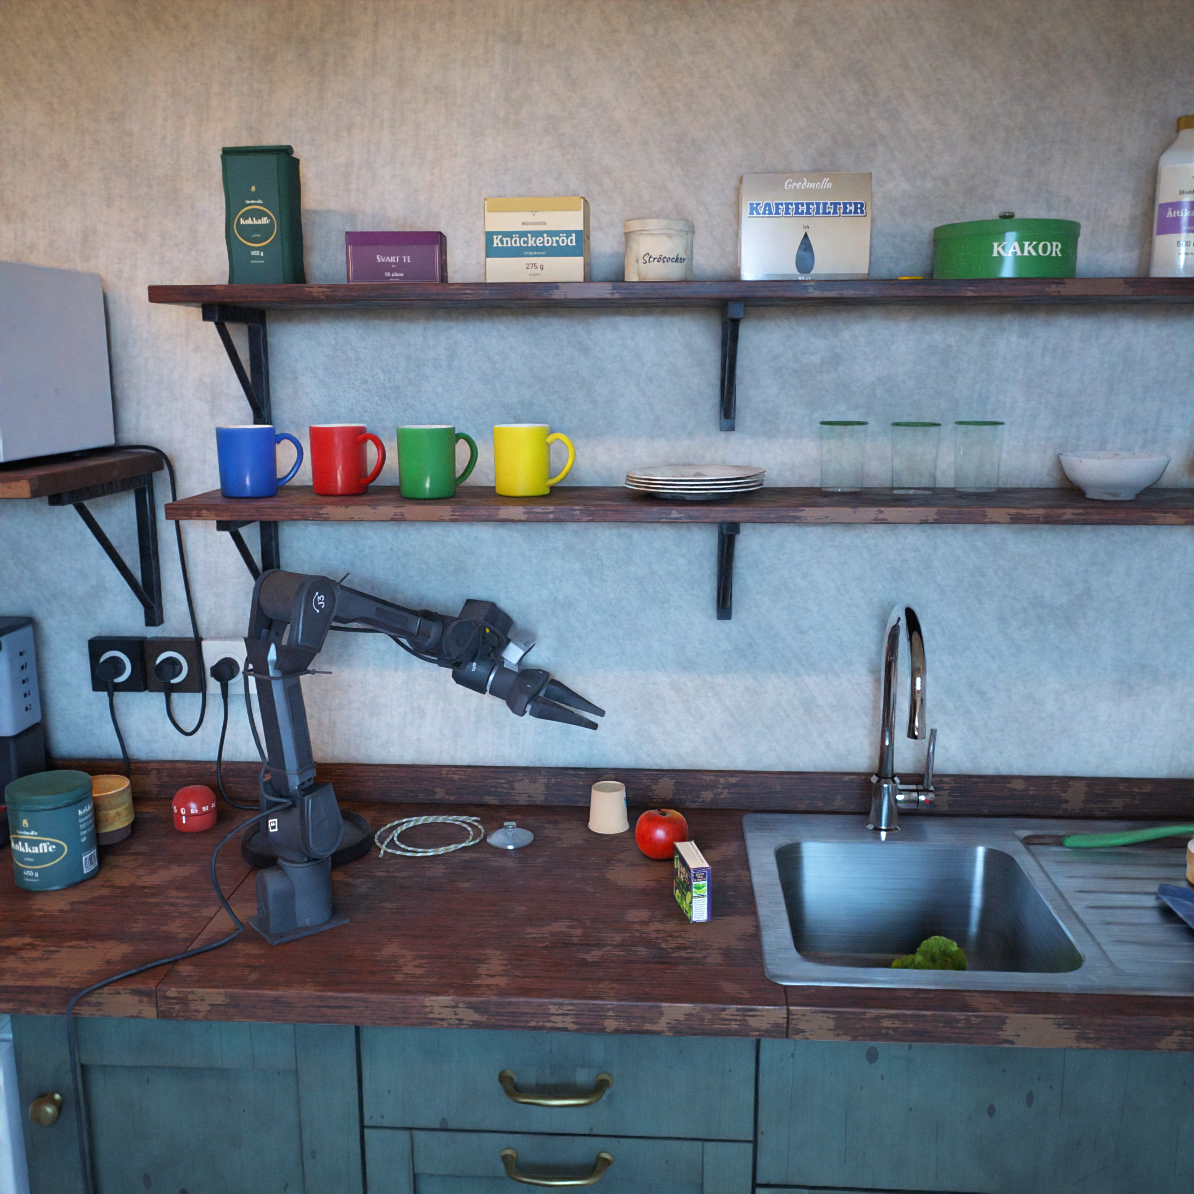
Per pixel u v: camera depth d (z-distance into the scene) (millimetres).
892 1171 1324
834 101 1629
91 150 1706
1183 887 1494
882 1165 1323
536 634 1806
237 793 1869
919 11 1600
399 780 1848
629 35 1629
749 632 1784
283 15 1653
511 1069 1329
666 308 1698
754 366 1706
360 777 1851
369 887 1559
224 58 1669
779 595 1770
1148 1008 1263
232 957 1378
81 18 1671
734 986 1310
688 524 1758
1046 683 1770
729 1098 1319
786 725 1809
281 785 1411
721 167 1656
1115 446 1696
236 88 1676
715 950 1390
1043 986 1298
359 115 1673
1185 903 1459
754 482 1588
